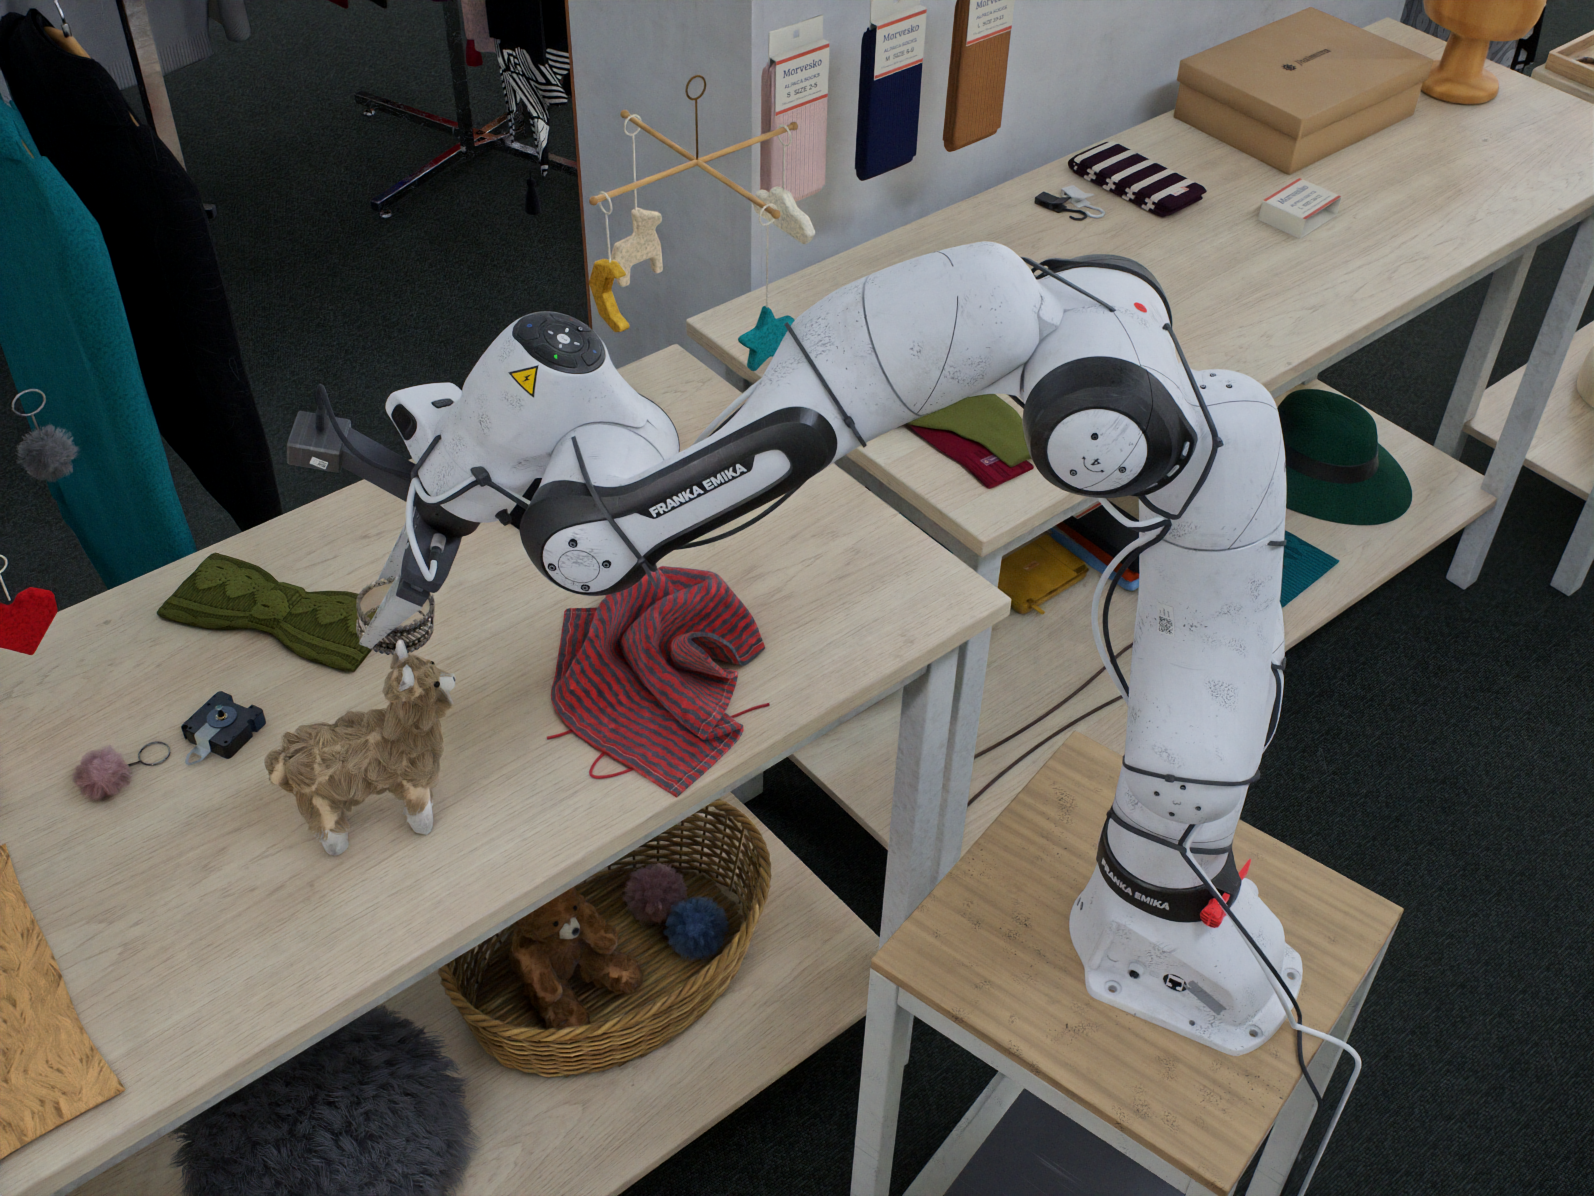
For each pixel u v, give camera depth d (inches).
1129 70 102.27
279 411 137.35
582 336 50.91
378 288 150.77
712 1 82.62
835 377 47.50
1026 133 99.09
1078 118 101.56
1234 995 60.34
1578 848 107.41
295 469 132.00
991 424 78.64
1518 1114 93.56
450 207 161.18
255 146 168.71
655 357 82.66
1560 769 112.28
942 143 94.68
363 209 160.50
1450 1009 98.43
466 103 160.22
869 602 70.26
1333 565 113.40
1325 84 97.88
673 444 53.29
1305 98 96.54
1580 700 116.99
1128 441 45.04
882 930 86.70
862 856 105.58
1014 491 75.80
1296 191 93.62
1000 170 99.38
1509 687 117.75
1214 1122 59.07
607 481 49.53
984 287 46.04
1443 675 118.45
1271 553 50.19
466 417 51.58
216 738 63.01
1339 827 108.20
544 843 60.65
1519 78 107.07
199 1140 77.83
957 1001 62.41
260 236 156.56
